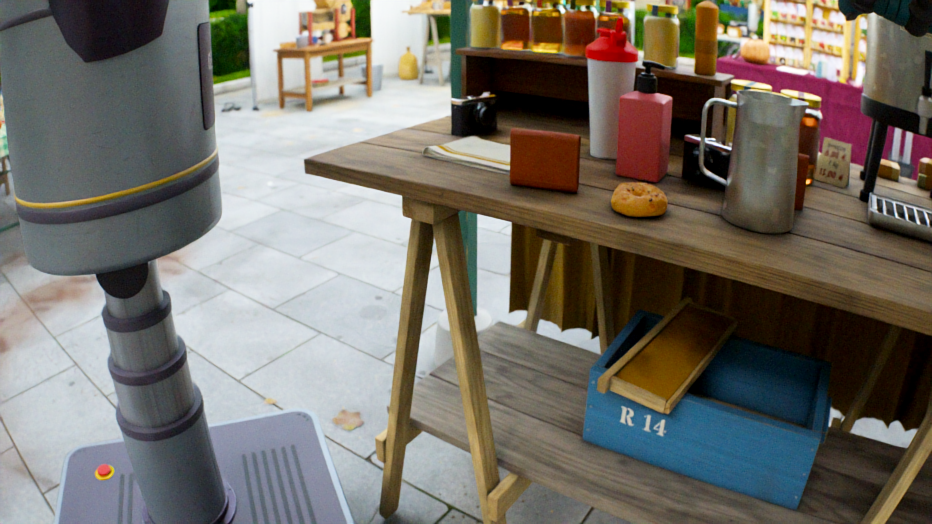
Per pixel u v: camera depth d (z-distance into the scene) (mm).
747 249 775
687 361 1244
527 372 1576
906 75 853
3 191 4240
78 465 1152
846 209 936
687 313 1424
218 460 1227
